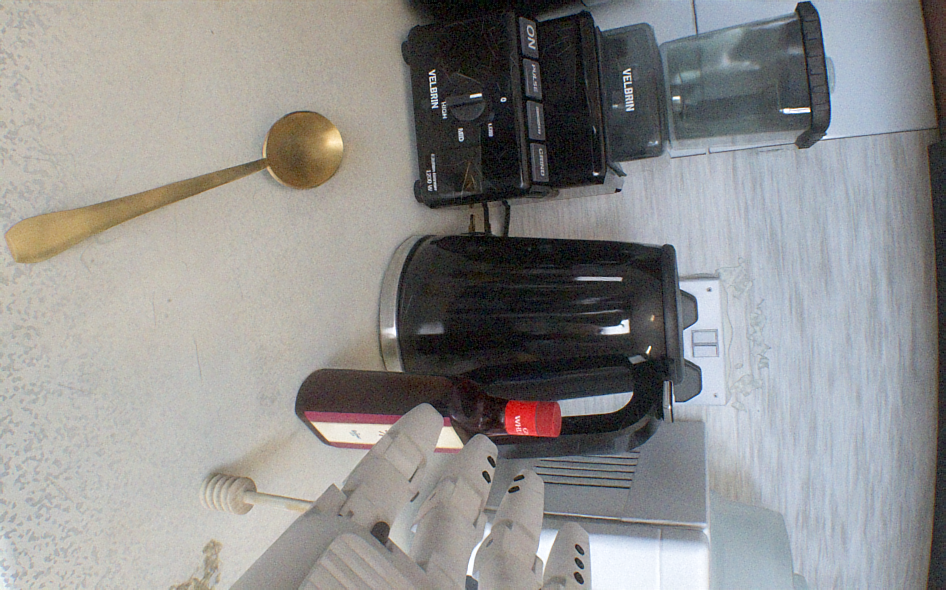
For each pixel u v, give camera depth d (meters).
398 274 0.480
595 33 0.519
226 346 0.324
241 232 0.341
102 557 0.240
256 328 0.348
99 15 0.256
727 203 0.638
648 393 0.397
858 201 0.584
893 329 0.577
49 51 0.233
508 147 0.512
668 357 0.414
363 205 0.470
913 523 0.575
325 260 0.417
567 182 0.533
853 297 0.592
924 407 0.568
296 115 0.372
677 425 0.649
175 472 0.284
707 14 0.624
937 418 0.562
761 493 0.641
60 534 0.223
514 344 0.438
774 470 0.635
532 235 0.731
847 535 0.605
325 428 0.371
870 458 0.592
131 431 0.263
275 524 0.349
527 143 0.511
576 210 0.707
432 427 0.154
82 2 0.248
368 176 0.480
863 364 0.591
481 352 0.447
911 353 0.571
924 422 0.568
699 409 0.665
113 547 0.246
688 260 0.659
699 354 0.624
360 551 0.068
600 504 0.470
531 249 0.466
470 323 0.447
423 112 0.537
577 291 0.428
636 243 0.457
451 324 0.451
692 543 0.393
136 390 0.267
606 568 0.413
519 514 0.154
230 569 0.311
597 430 0.387
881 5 0.552
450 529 0.123
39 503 0.217
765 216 0.623
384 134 0.510
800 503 0.624
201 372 0.306
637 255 0.436
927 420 0.567
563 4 0.565
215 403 0.313
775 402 0.631
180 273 0.298
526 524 0.152
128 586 0.250
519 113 0.508
